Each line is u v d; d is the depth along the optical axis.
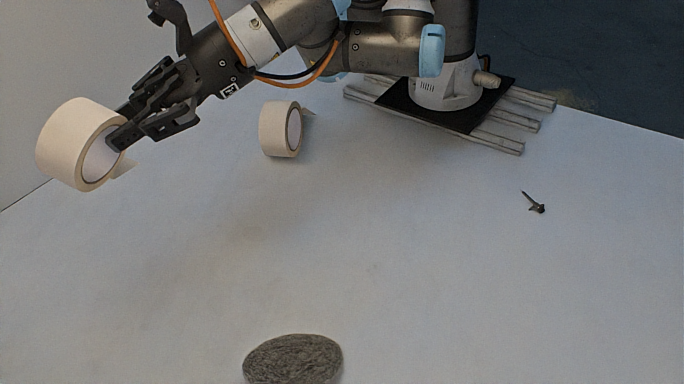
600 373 0.554
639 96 2.248
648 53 2.481
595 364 0.562
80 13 0.820
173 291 0.685
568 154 0.805
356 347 0.602
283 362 0.571
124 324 0.655
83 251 0.753
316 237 0.730
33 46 0.782
